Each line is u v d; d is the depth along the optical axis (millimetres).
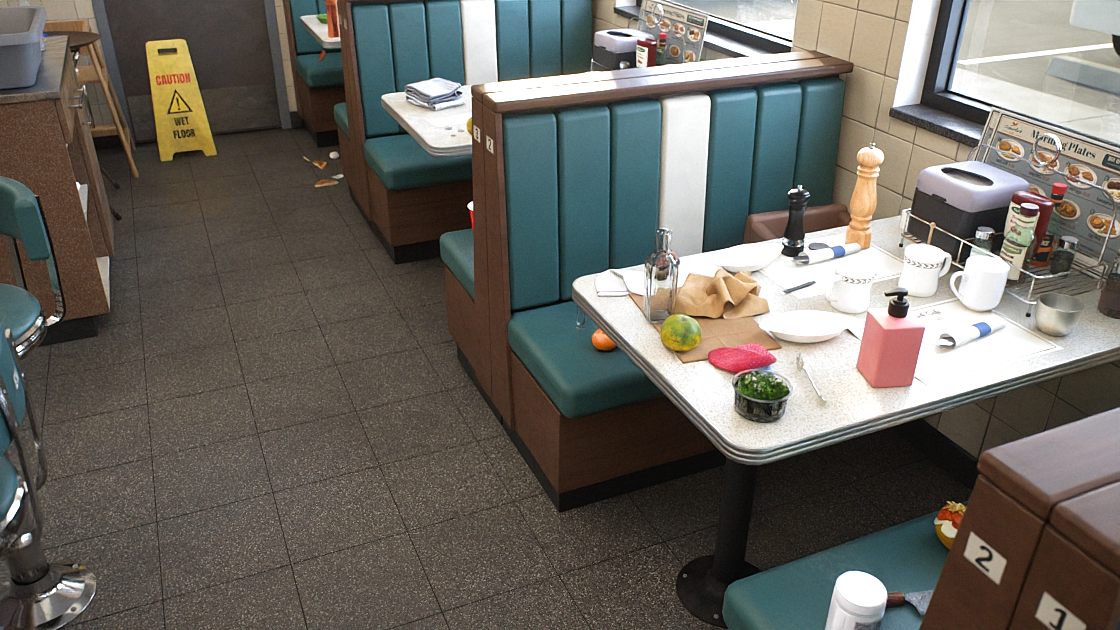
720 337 1801
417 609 2158
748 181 2644
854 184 2763
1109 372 2094
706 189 2610
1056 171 1948
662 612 2153
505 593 2204
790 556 2321
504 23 3919
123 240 4048
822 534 2394
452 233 2986
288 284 3671
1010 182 2021
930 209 2089
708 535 2388
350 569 2272
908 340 1603
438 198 3744
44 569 2123
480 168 2424
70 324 3233
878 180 2665
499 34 3932
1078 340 1806
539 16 3970
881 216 2682
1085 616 906
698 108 2477
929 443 2668
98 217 3573
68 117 3017
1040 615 958
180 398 2941
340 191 4600
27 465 1289
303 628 2105
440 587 2220
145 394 2961
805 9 2817
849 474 2616
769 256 2120
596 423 2319
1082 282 1951
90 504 2483
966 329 1788
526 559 2306
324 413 2871
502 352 2557
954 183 2018
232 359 3156
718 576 2160
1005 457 982
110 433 2771
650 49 3281
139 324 3373
